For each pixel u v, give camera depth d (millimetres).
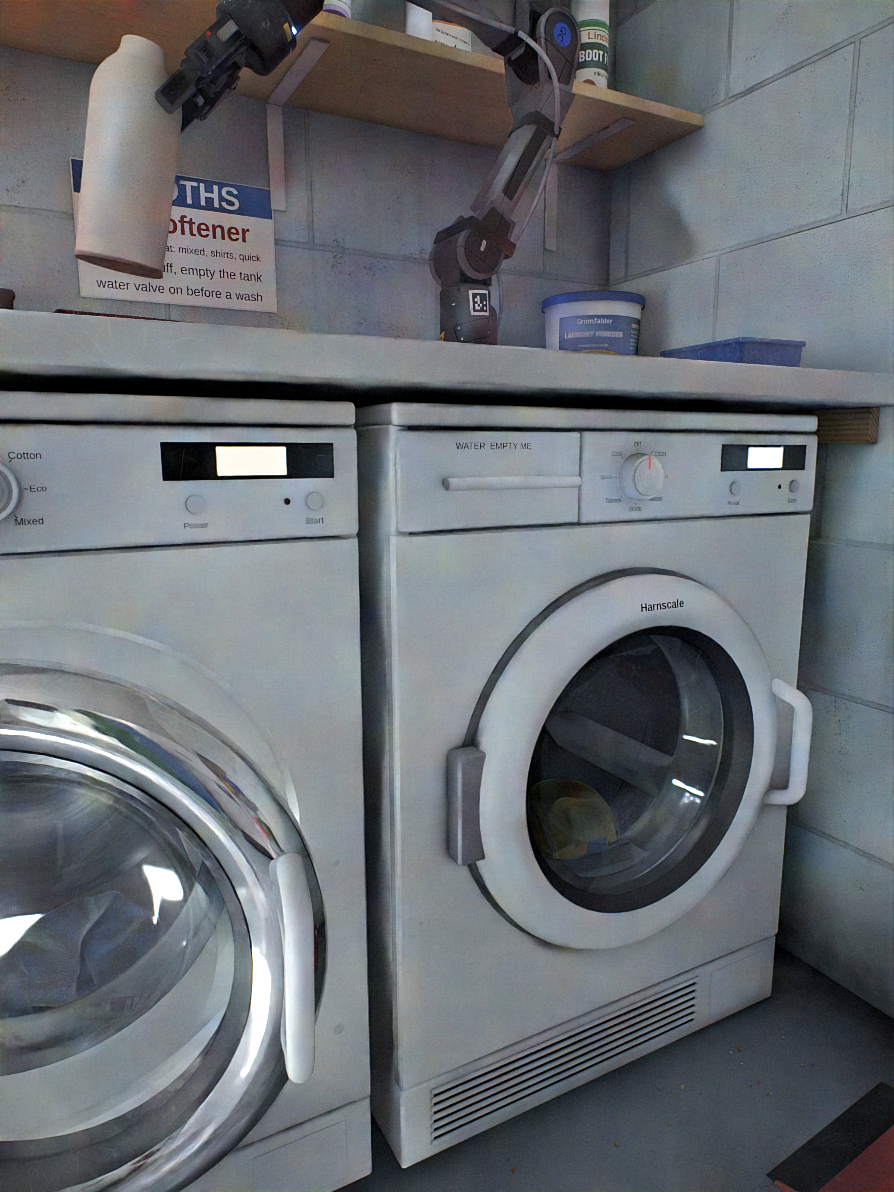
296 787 758
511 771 805
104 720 519
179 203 1144
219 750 549
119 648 669
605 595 848
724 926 1081
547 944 929
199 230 1163
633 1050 1030
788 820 1267
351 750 780
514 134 1004
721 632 923
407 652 779
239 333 611
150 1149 582
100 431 626
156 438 646
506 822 812
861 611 1124
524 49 972
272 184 1200
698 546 946
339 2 1085
